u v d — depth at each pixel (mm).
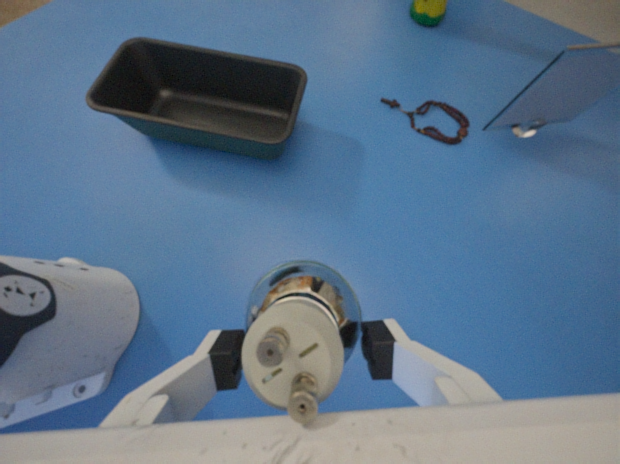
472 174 350
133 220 310
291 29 444
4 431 234
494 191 341
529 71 426
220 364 78
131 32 429
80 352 213
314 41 435
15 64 394
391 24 458
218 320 273
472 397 54
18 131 351
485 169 353
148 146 349
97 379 242
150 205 318
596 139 379
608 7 520
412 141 367
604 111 400
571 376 265
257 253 301
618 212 336
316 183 337
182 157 344
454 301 288
